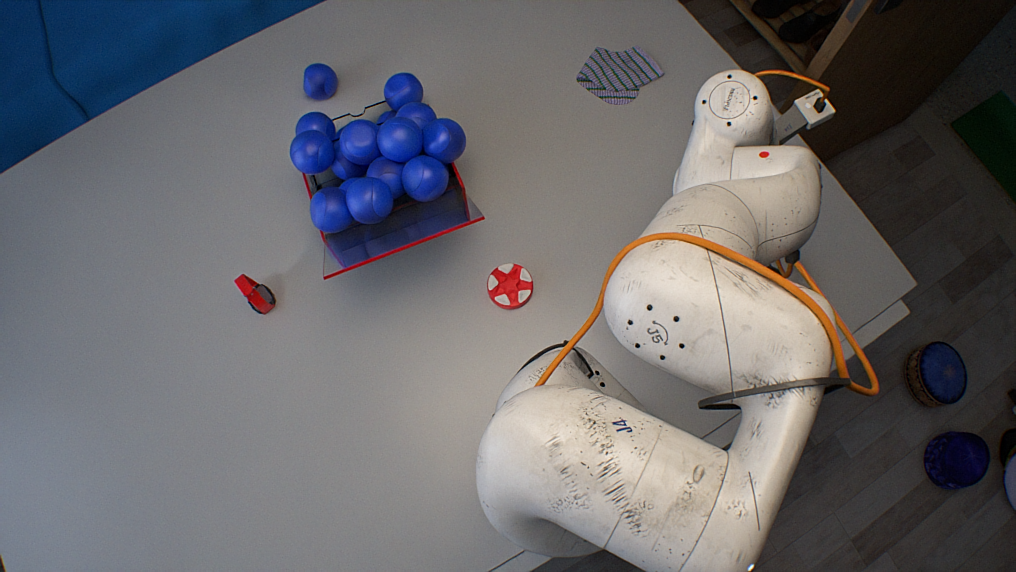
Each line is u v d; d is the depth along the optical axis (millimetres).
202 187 1052
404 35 1159
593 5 1178
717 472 306
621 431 319
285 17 1685
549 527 371
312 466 886
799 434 297
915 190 1929
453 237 1008
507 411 338
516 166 1052
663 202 1024
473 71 1124
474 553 842
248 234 1018
